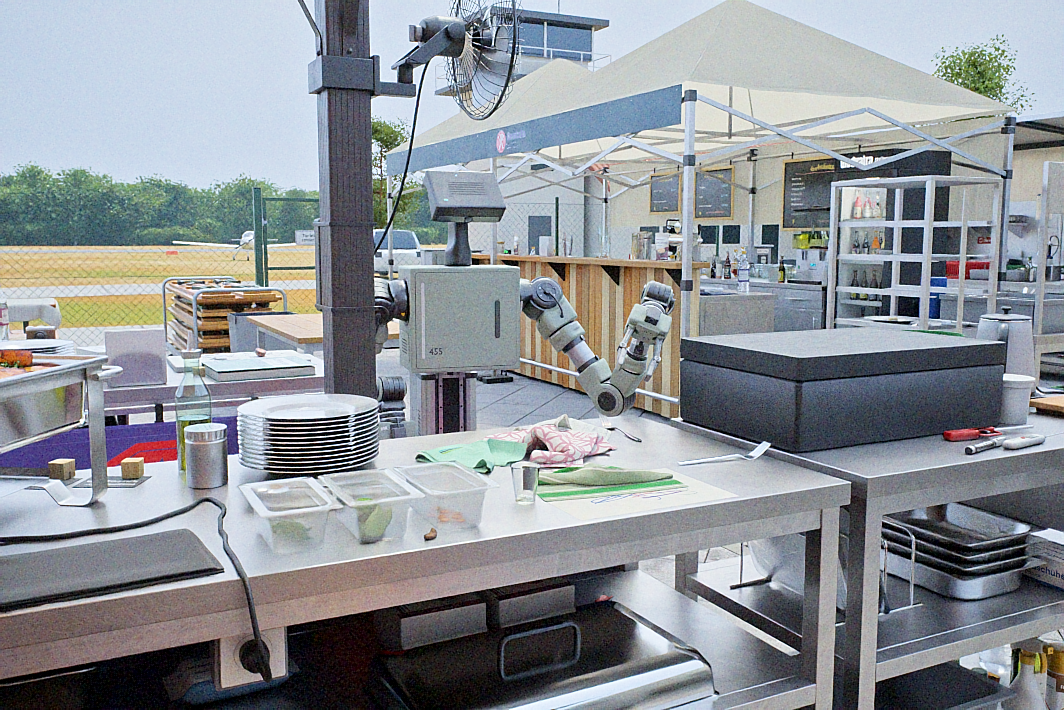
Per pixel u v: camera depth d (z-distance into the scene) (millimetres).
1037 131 9817
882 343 2071
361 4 1864
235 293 8146
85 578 1153
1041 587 2122
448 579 1320
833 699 2329
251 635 1257
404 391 2311
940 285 4626
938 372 1992
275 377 3015
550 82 9459
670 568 3723
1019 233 11594
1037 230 11429
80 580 1145
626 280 7031
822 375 1844
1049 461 1888
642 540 1464
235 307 8323
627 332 2245
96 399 1479
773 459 1796
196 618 1169
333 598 1247
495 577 1353
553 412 7007
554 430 1927
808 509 1594
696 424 2128
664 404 6666
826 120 6217
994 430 2010
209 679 1575
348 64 1853
